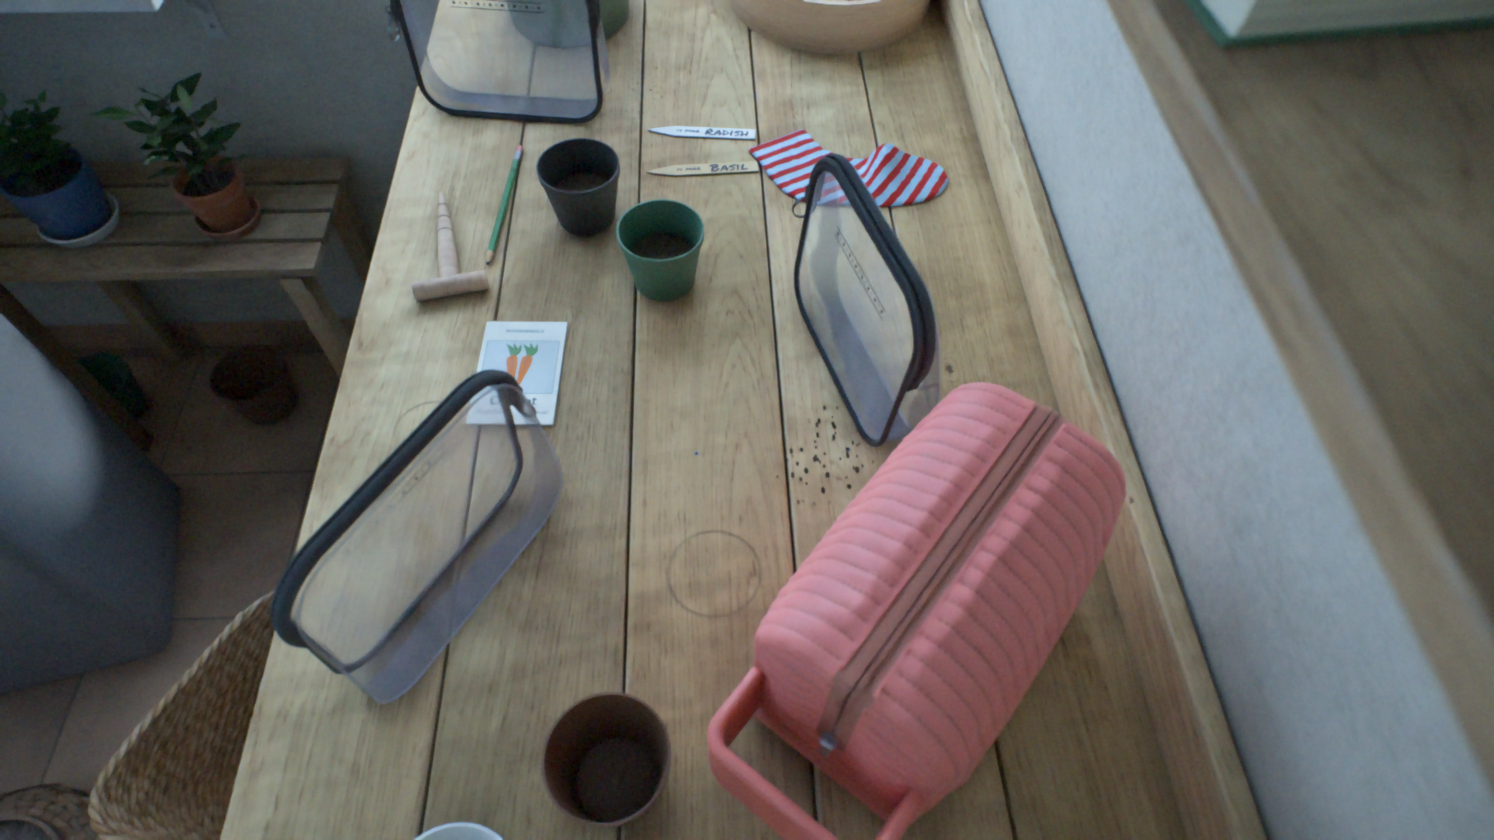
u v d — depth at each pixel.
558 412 0.763
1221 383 0.564
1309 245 0.239
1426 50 0.291
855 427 0.759
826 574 0.503
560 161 0.873
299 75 1.372
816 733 0.537
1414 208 0.248
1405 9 0.291
